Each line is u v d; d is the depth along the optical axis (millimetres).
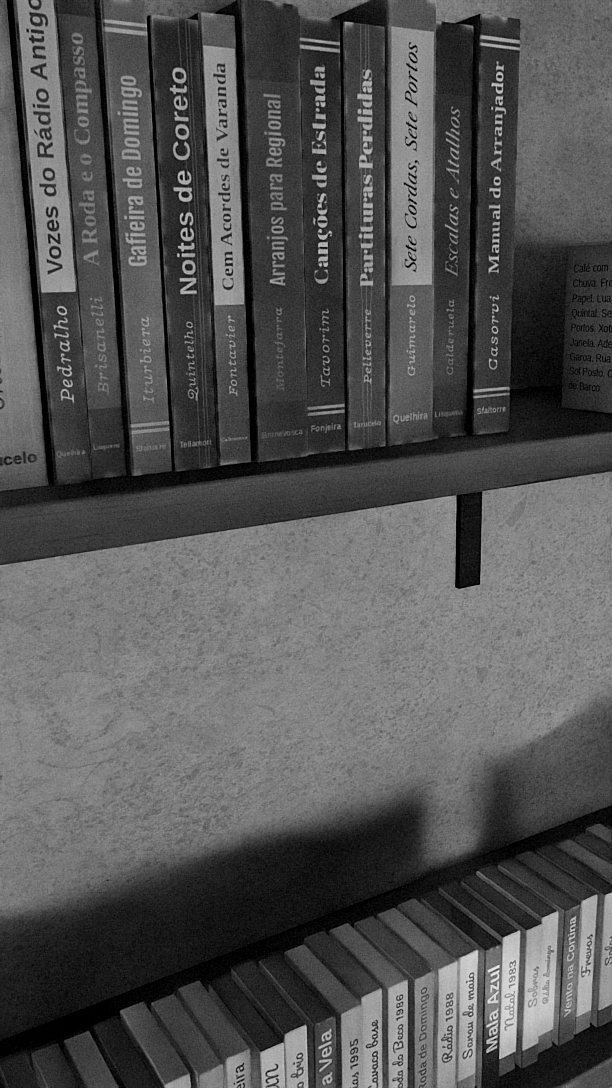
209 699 763
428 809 905
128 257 451
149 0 635
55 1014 750
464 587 865
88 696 711
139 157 445
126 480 464
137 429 470
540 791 978
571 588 943
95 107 434
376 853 884
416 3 501
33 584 673
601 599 967
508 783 953
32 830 710
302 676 803
